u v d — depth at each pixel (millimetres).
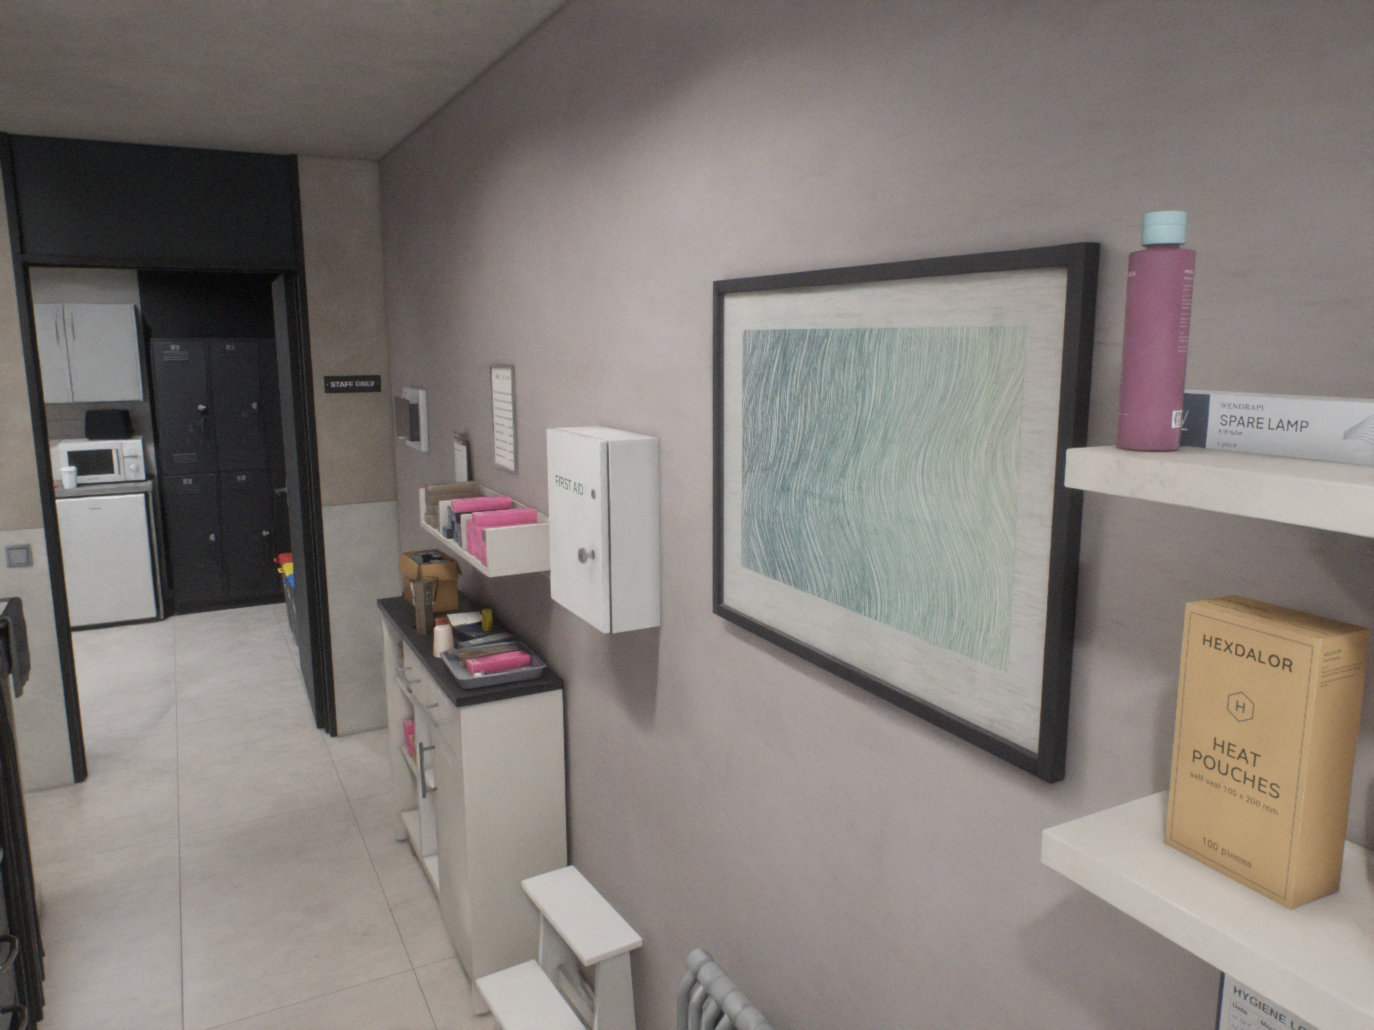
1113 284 1018
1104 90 1009
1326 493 631
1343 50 805
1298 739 733
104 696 5072
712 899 1969
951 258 1190
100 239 3868
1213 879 792
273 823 3742
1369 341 806
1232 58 887
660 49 1864
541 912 2512
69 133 3681
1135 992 1068
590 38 2149
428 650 2877
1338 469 684
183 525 6466
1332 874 766
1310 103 831
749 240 1639
